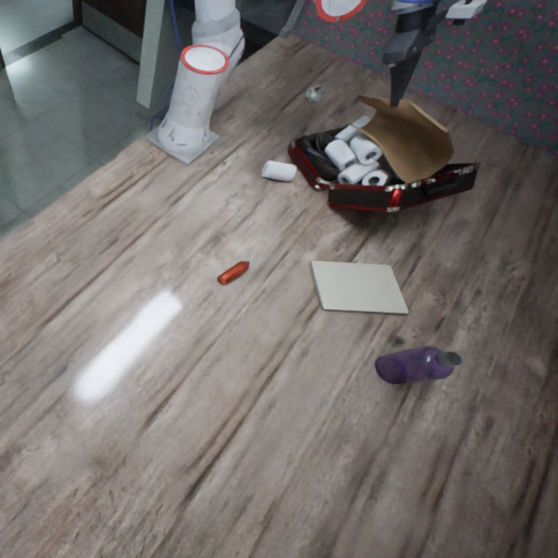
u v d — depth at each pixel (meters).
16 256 0.724
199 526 0.520
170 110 0.810
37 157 2.050
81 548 0.503
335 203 0.792
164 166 0.860
